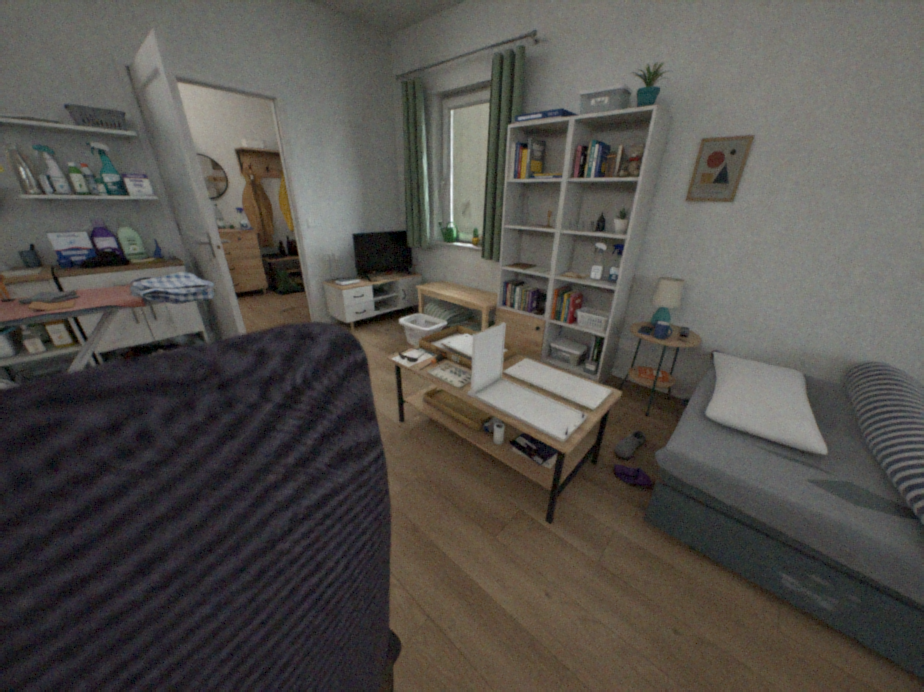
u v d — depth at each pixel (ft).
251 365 0.453
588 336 9.075
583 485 5.516
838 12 4.957
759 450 4.210
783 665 3.408
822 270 5.870
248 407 0.462
